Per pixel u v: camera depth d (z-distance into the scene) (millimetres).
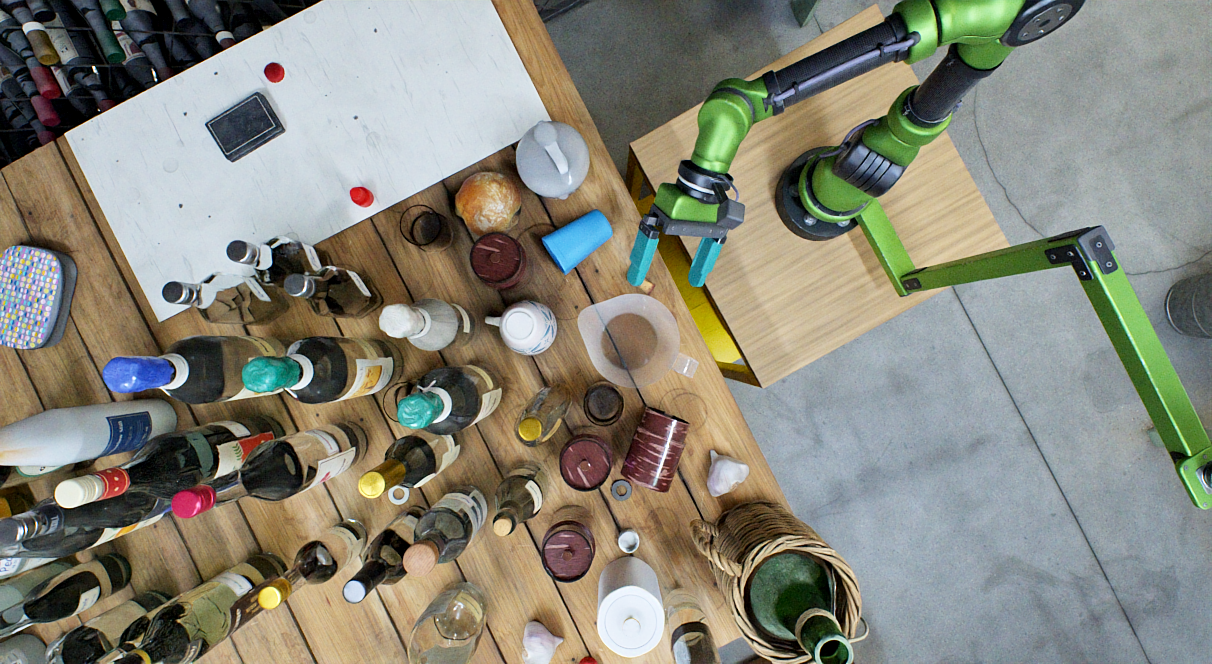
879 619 1740
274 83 897
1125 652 1733
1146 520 1737
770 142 1093
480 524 836
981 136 1754
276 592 689
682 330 894
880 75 1093
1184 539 1736
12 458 670
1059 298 1747
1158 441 1714
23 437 679
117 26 1216
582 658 889
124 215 897
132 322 901
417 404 593
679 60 1765
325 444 771
